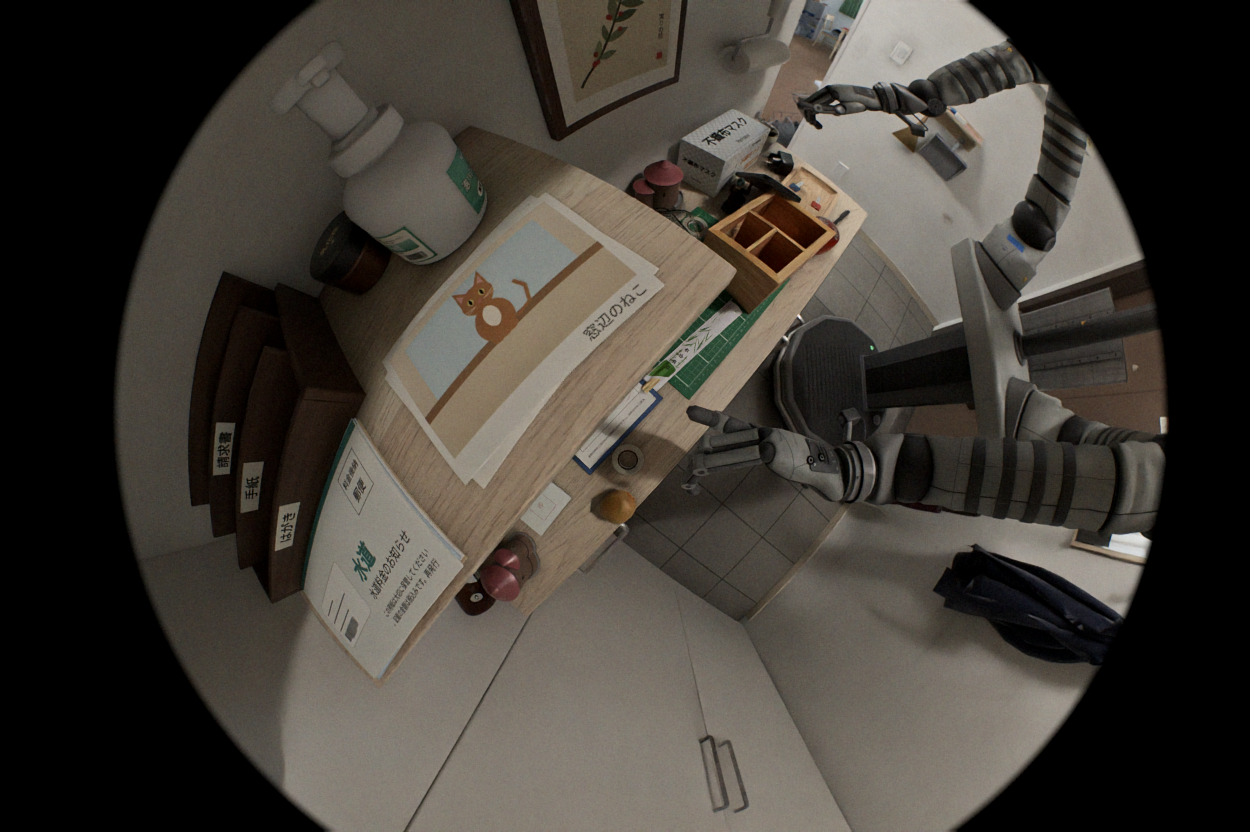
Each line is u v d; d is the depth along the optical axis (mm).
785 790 232
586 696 379
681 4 101
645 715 399
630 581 962
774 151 471
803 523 1331
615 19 104
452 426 137
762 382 1356
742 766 313
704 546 1326
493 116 158
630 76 190
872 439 246
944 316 1241
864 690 479
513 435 138
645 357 141
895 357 876
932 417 1156
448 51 69
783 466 235
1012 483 109
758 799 206
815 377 1093
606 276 140
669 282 143
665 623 834
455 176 103
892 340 1370
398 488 132
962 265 348
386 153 66
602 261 140
